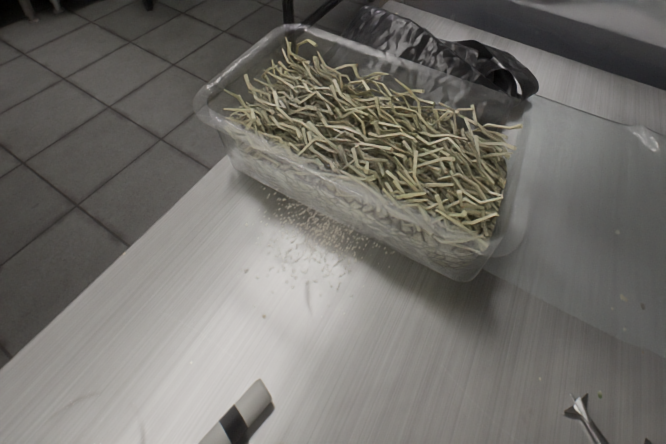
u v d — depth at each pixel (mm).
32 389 288
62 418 277
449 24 724
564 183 467
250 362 312
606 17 673
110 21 2069
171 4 2237
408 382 309
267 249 384
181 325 328
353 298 354
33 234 1185
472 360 323
